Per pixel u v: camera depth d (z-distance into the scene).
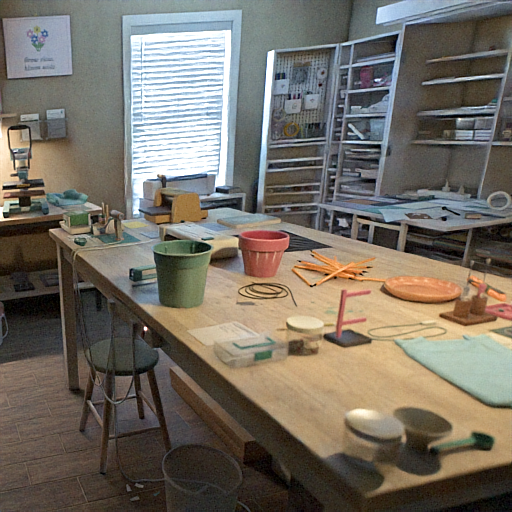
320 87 3.637
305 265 1.553
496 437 0.722
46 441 2.219
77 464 2.053
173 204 2.259
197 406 2.303
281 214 3.881
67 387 2.642
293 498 1.361
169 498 1.688
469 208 2.637
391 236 3.435
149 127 3.973
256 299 1.313
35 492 1.916
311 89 3.646
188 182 3.843
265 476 1.897
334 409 0.819
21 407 2.504
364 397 0.845
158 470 1.978
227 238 1.667
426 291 1.246
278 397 0.866
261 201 3.886
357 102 3.481
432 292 1.237
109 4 3.579
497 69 2.982
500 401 0.782
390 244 3.455
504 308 1.131
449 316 1.094
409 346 0.977
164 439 2.014
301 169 3.755
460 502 0.761
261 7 3.805
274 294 1.332
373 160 3.655
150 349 2.026
